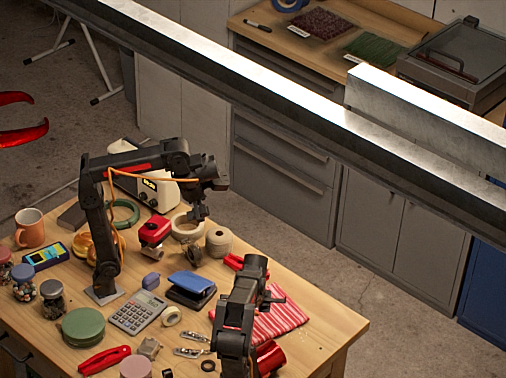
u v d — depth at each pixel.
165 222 2.829
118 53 5.397
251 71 1.066
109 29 1.227
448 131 0.939
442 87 3.368
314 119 1.053
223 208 4.392
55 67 5.263
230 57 1.087
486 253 3.593
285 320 2.677
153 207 2.975
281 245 4.212
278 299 2.518
